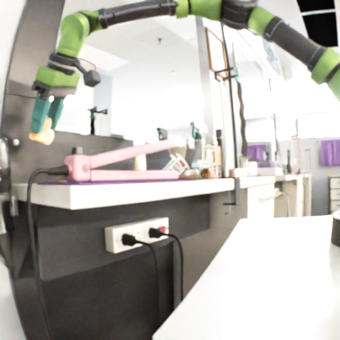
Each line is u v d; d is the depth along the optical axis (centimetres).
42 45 59.0
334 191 317.7
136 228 58.2
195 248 97.0
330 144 353.1
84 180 40.9
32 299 53.5
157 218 67.2
